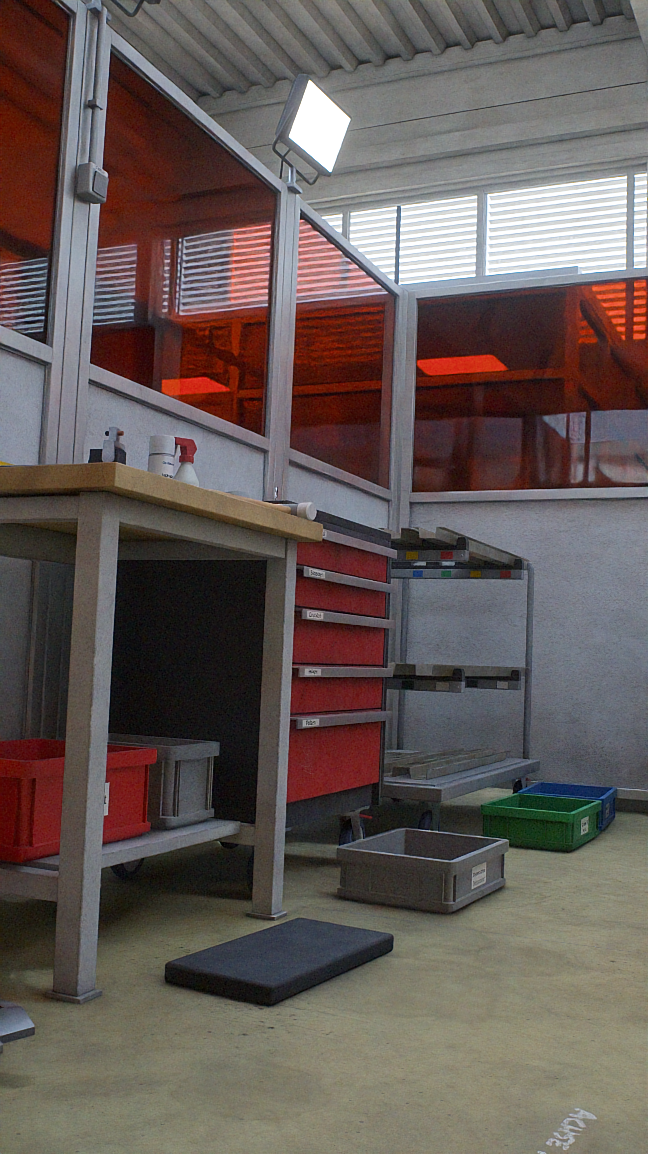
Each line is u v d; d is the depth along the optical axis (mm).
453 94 9581
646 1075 1525
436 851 2888
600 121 8900
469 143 9357
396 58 9733
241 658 2570
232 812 2544
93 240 2818
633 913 2552
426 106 9678
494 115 9405
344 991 1871
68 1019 1666
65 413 2719
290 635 2444
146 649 2680
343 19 9085
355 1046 1604
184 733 2615
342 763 2849
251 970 1852
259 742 2415
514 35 9290
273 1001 1774
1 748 2193
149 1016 1698
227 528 2198
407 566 4299
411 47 9572
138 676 2683
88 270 2800
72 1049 1541
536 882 2883
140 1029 1637
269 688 2416
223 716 2576
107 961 1990
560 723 4445
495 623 4593
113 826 2074
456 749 4147
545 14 9025
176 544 2554
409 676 3516
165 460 2790
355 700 2926
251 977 1811
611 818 4017
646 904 2655
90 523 1820
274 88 10231
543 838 3404
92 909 1787
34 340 2629
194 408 3274
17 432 2585
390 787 3261
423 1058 1565
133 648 2696
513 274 6058
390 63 9754
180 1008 1744
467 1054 1587
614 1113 1389
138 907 2423
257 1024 1684
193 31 9435
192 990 1841
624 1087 1478
